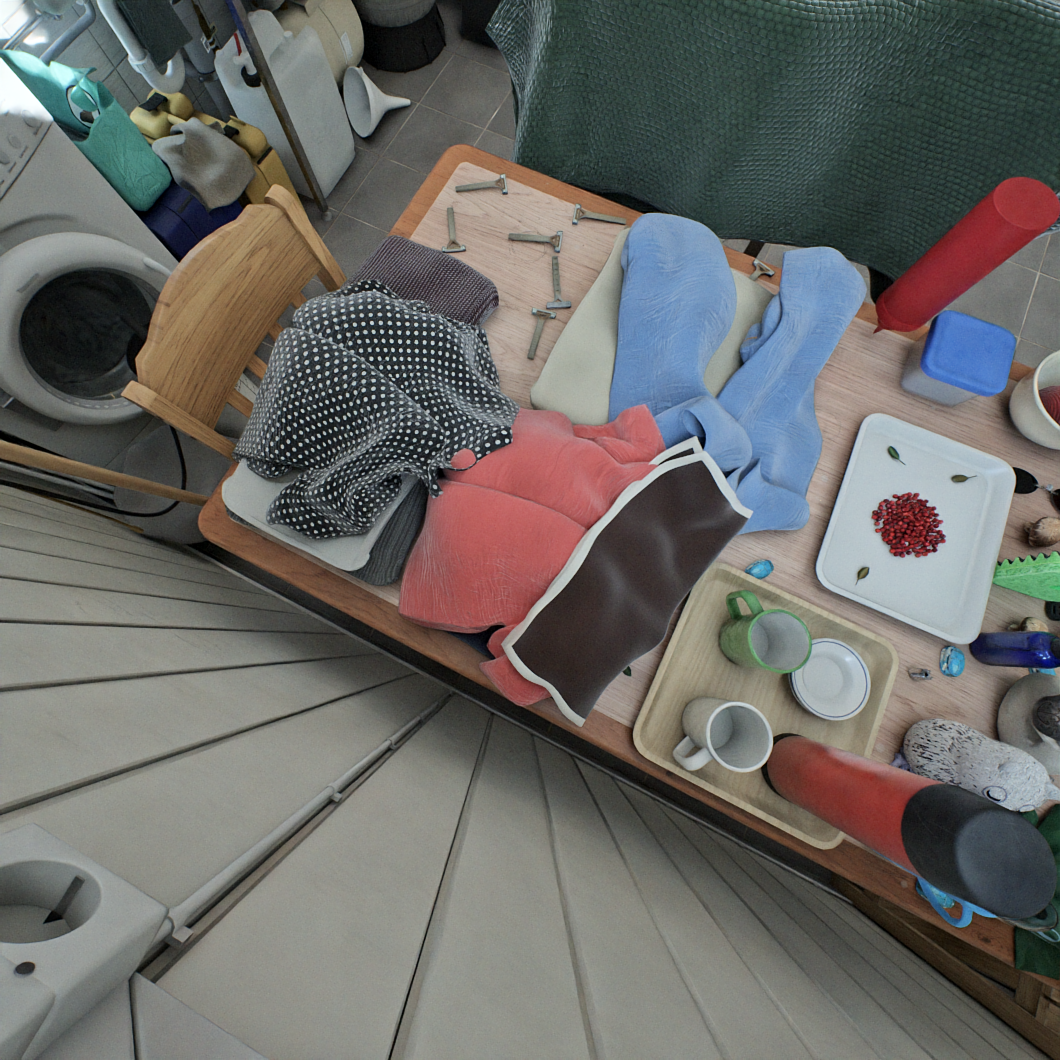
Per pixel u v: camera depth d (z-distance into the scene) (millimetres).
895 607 679
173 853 266
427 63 1876
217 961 218
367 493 571
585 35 764
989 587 665
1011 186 552
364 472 591
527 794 705
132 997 174
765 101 740
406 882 347
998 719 637
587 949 381
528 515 573
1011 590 685
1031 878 352
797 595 685
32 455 643
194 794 324
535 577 580
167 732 382
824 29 665
